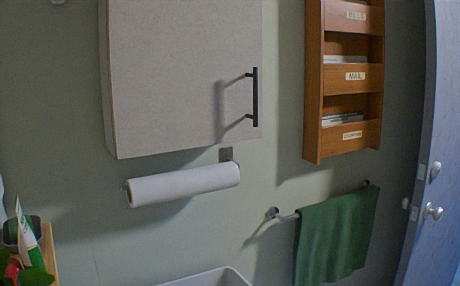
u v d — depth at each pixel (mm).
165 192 844
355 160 1299
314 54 1038
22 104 740
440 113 1116
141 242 965
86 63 794
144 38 714
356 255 1317
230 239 1107
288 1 1011
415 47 1347
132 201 812
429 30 1031
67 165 825
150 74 738
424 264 1367
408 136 1441
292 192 1183
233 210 1086
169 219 991
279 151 1118
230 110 847
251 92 863
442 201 1307
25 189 783
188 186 870
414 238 1207
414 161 1508
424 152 1136
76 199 853
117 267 946
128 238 944
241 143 1045
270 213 1148
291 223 1215
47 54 743
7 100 719
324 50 1099
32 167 782
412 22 1310
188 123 804
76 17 755
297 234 1172
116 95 714
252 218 1128
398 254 1641
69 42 762
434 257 1436
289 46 1048
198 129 819
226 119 847
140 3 691
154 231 977
